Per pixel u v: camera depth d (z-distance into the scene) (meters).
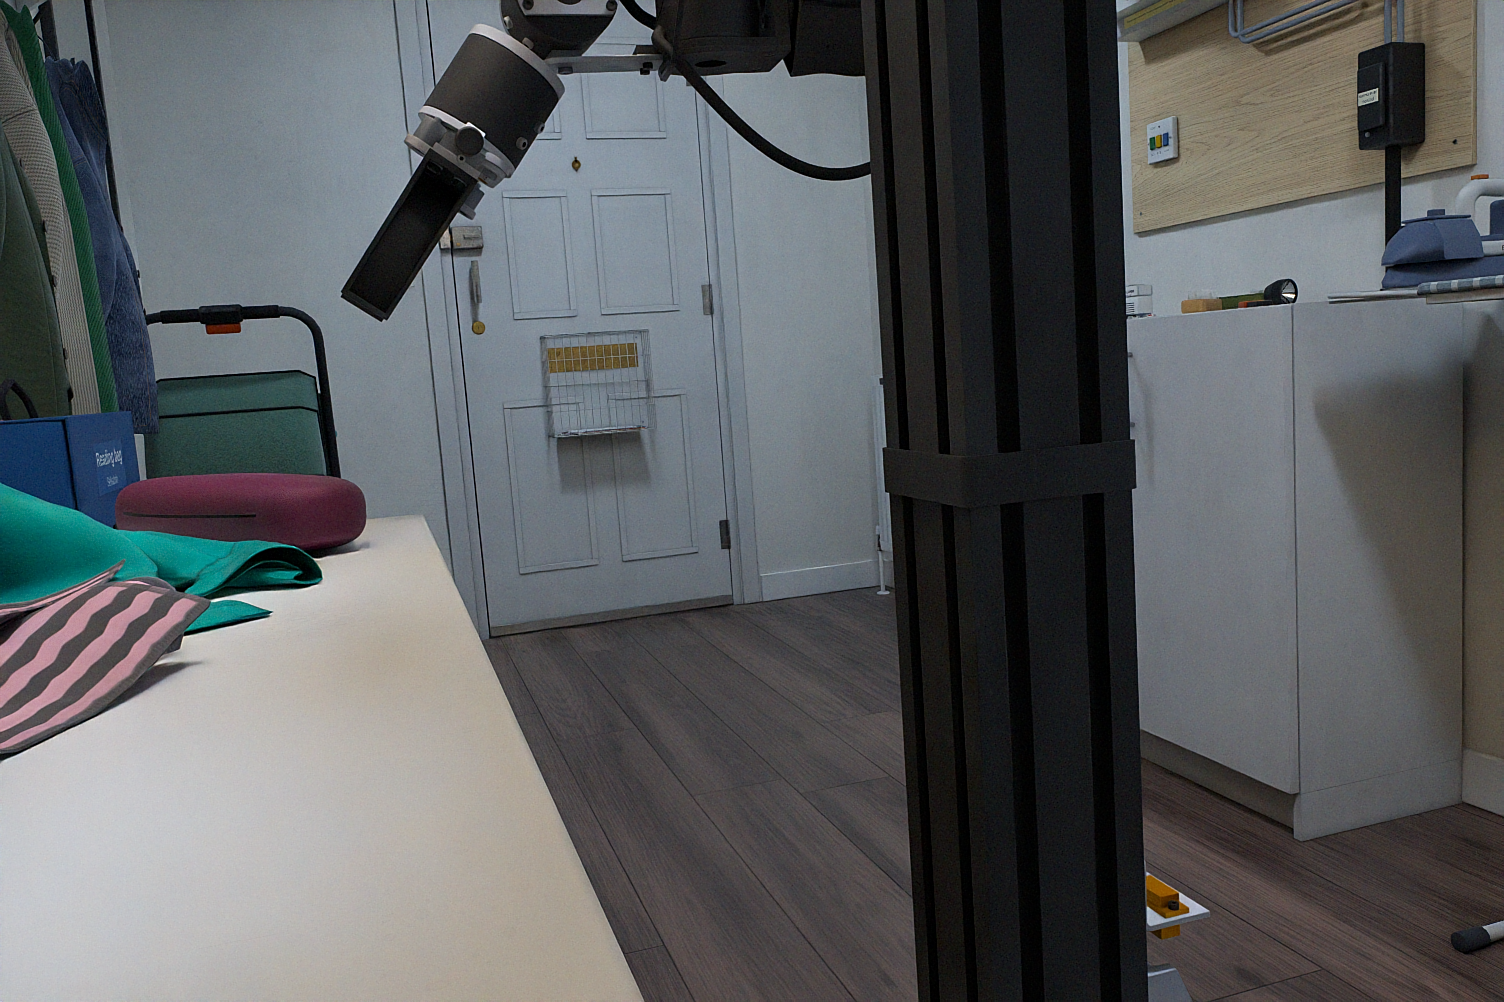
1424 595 1.904
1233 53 2.300
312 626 0.396
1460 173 1.873
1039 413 0.369
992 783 0.376
